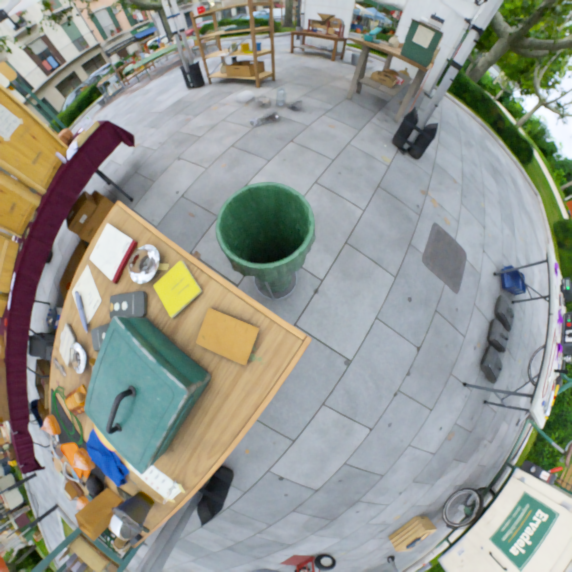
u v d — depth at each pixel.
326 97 1.417
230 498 0.847
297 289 1.080
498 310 0.986
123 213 0.359
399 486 0.838
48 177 0.398
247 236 0.669
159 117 1.416
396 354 1.017
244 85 1.482
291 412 0.970
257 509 0.830
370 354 1.020
